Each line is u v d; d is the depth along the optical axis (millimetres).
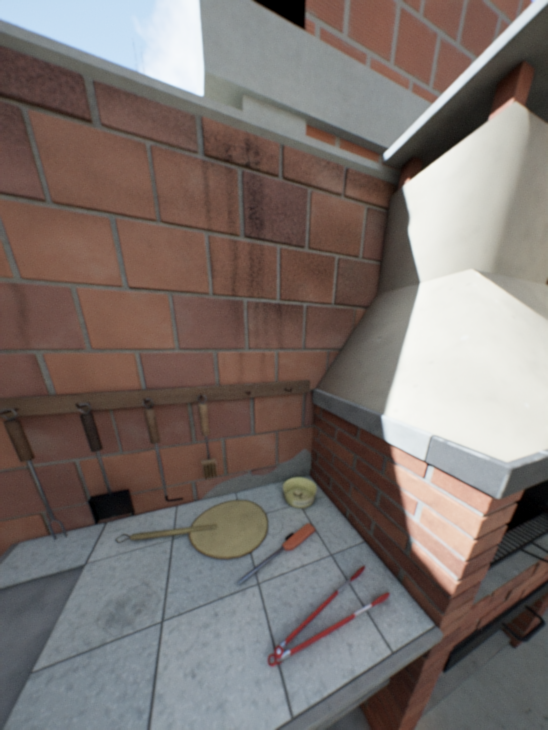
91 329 527
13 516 585
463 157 499
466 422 365
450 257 544
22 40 374
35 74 391
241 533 628
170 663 376
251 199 561
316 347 761
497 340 420
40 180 434
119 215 489
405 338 565
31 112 403
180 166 496
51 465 584
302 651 392
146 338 573
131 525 660
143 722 318
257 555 569
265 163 550
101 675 362
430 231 582
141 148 467
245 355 680
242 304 633
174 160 490
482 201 475
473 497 347
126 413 609
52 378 530
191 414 682
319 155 592
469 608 460
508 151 443
